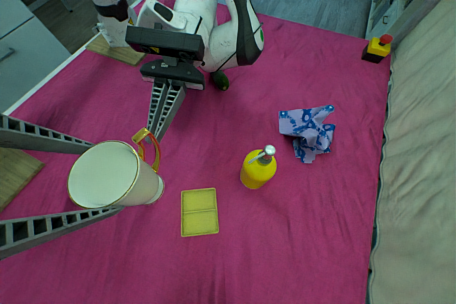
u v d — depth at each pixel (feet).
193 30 0.974
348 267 1.303
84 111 1.947
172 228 1.435
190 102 1.973
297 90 2.018
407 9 3.900
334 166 1.630
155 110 0.927
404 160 1.391
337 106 1.914
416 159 1.295
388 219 1.322
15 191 1.545
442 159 1.128
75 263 1.344
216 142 1.757
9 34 2.833
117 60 2.264
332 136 1.665
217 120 1.866
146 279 1.294
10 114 1.948
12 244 0.358
